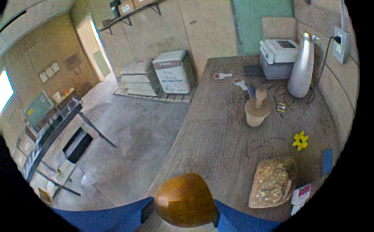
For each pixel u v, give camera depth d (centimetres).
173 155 36.4
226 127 40.2
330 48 16.4
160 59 168.0
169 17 165.6
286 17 49.6
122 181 86.7
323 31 19.4
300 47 27.9
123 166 106.0
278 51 42.0
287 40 47.5
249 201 12.7
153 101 207.5
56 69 230.5
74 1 210.0
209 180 24.8
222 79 66.4
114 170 100.5
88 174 89.8
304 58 26.4
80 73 314.6
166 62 163.0
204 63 188.2
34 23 122.2
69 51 273.0
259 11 61.9
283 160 15.4
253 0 59.5
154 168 100.9
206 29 156.3
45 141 52.7
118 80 251.2
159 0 131.4
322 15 16.1
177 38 181.3
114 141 144.4
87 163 107.3
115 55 261.4
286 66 42.3
